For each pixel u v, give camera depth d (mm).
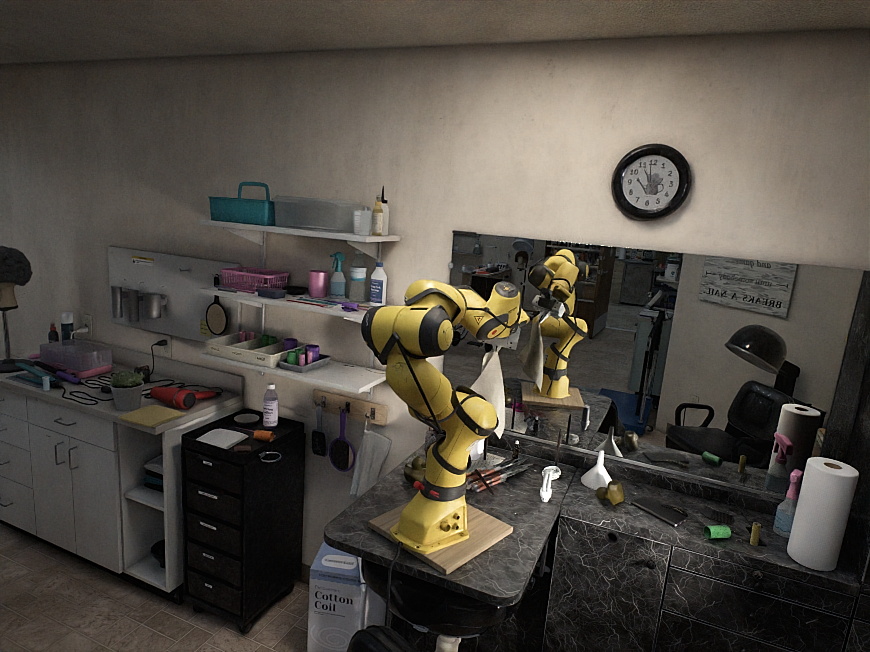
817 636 1536
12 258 2714
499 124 2018
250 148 2473
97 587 2613
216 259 2652
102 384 2703
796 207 1699
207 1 1759
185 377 2834
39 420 2619
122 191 2830
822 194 1668
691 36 1738
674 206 1795
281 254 2496
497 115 2016
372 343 1291
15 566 2711
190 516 2364
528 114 1972
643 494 1882
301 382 2564
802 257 1713
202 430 2414
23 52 2697
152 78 2634
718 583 1619
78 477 2568
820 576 1507
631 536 1700
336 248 2376
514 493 1823
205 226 2647
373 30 1928
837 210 1659
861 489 1578
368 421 2428
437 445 1518
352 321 2402
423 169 2162
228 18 1917
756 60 1681
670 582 1674
